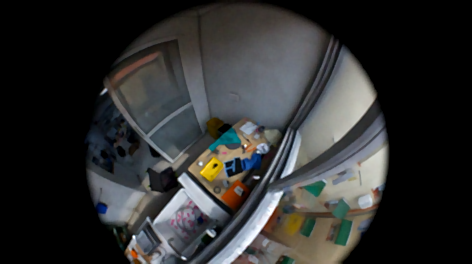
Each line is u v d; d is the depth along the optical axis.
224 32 0.388
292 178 0.281
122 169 0.835
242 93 1.040
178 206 0.689
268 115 1.058
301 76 0.469
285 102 0.782
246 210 0.466
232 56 0.659
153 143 1.024
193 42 0.511
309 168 0.205
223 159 0.823
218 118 1.842
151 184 0.999
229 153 0.857
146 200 1.124
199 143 1.961
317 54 0.209
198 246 0.375
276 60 0.488
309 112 0.563
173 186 1.344
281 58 0.445
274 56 0.463
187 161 1.712
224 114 1.617
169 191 1.344
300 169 0.259
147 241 0.246
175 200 0.607
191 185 0.676
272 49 0.411
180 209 0.704
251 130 1.034
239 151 0.876
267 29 0.240
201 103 1.508
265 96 0.884
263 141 0.958
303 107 0.616
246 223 0.368
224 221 0.548
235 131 1.012
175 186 1.382
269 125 1.165
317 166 0.170
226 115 1.603
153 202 1.149
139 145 1.842
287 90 0.668
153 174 1.198
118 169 0.703
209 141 2.001
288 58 0.408
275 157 0.675
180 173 1.564
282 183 0.350
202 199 0.626
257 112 1.136
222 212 0.585
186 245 0.486
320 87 0.364
